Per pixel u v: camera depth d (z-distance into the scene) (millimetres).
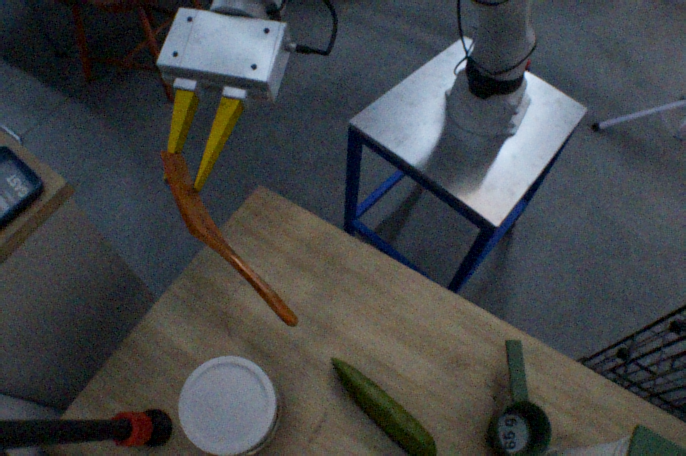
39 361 589
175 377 537
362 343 570
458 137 877
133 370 539
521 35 677
